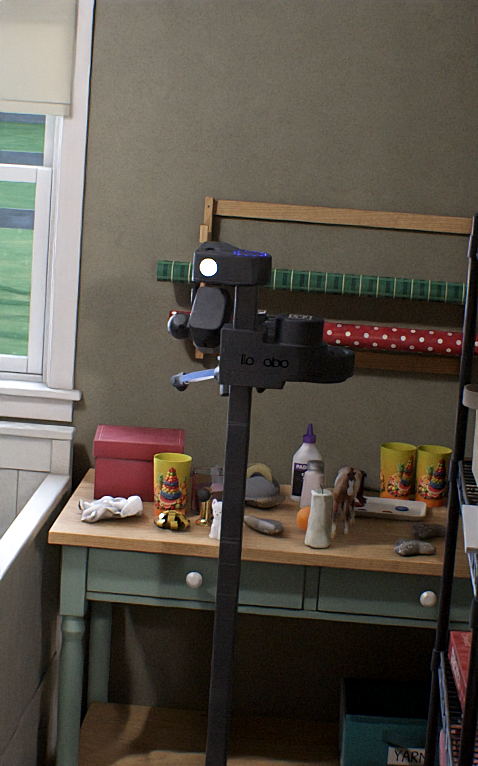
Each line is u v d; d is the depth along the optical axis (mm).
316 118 4243
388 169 4252
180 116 4263
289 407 4364
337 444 4372
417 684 4270
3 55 4237
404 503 4244
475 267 2975
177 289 4333
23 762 4049
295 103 4240
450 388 4331
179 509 4022
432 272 4286
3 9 4219
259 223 4294
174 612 4471
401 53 4204
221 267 3243
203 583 3897
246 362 3267
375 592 3875
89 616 4487
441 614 3080
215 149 4271
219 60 4234
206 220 4269
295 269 4307
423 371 4314
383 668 4460
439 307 4300
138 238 4319
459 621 3875
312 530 3870
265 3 4205
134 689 4512
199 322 3380
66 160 4285
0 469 4359
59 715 3973
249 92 4243
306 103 4238
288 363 3263
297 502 4228
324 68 4222
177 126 4267
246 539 3902
